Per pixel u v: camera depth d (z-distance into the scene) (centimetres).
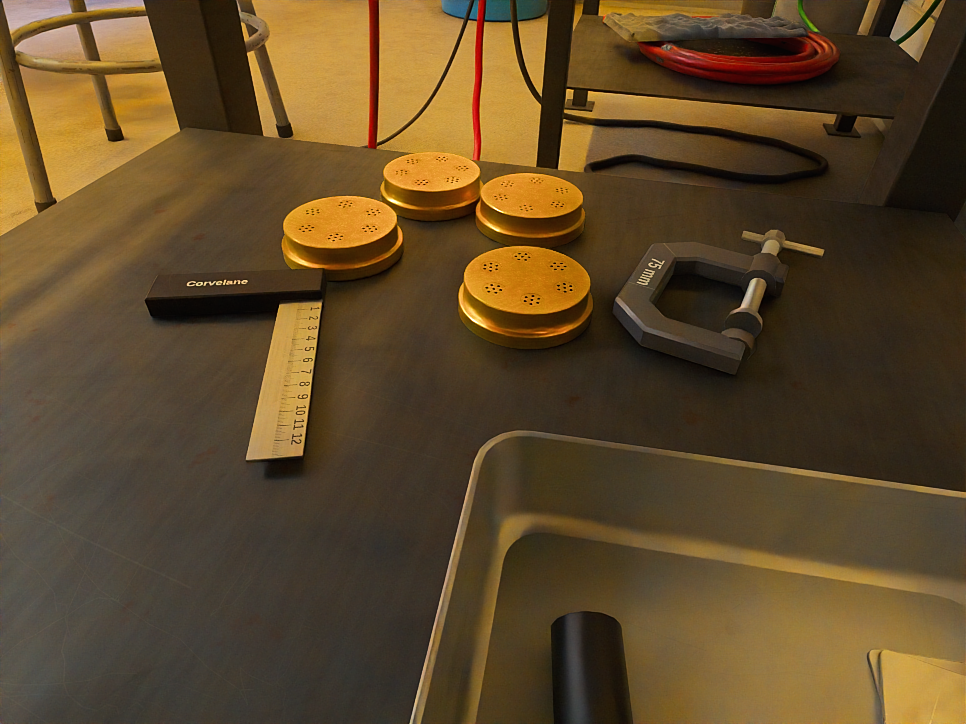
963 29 45.1
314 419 32.4
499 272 39.3
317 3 206.0
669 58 90.1
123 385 34.0
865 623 24.1
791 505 24.7
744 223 50.4
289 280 39.8
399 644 23.5
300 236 42.2
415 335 38.0
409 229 48.3
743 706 21.7
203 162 57.0
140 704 21.7
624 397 34.2
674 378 35.6
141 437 31.1
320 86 138.6
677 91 84.2
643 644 23.3
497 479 25.7
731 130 120.0
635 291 39.1
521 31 182.8
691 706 21.7
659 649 23.2
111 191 52.0
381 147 112.3
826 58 88.8
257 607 24.5
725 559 26.1
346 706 21.8
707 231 49.2
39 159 85.3
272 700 21.9
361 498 28.6
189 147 59.6
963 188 51.2
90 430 31.4
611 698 19.5
